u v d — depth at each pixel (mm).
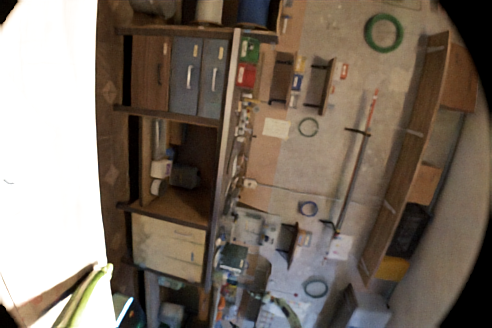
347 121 1810
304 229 2157
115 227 1758
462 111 1387
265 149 2020
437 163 1731
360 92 1728
